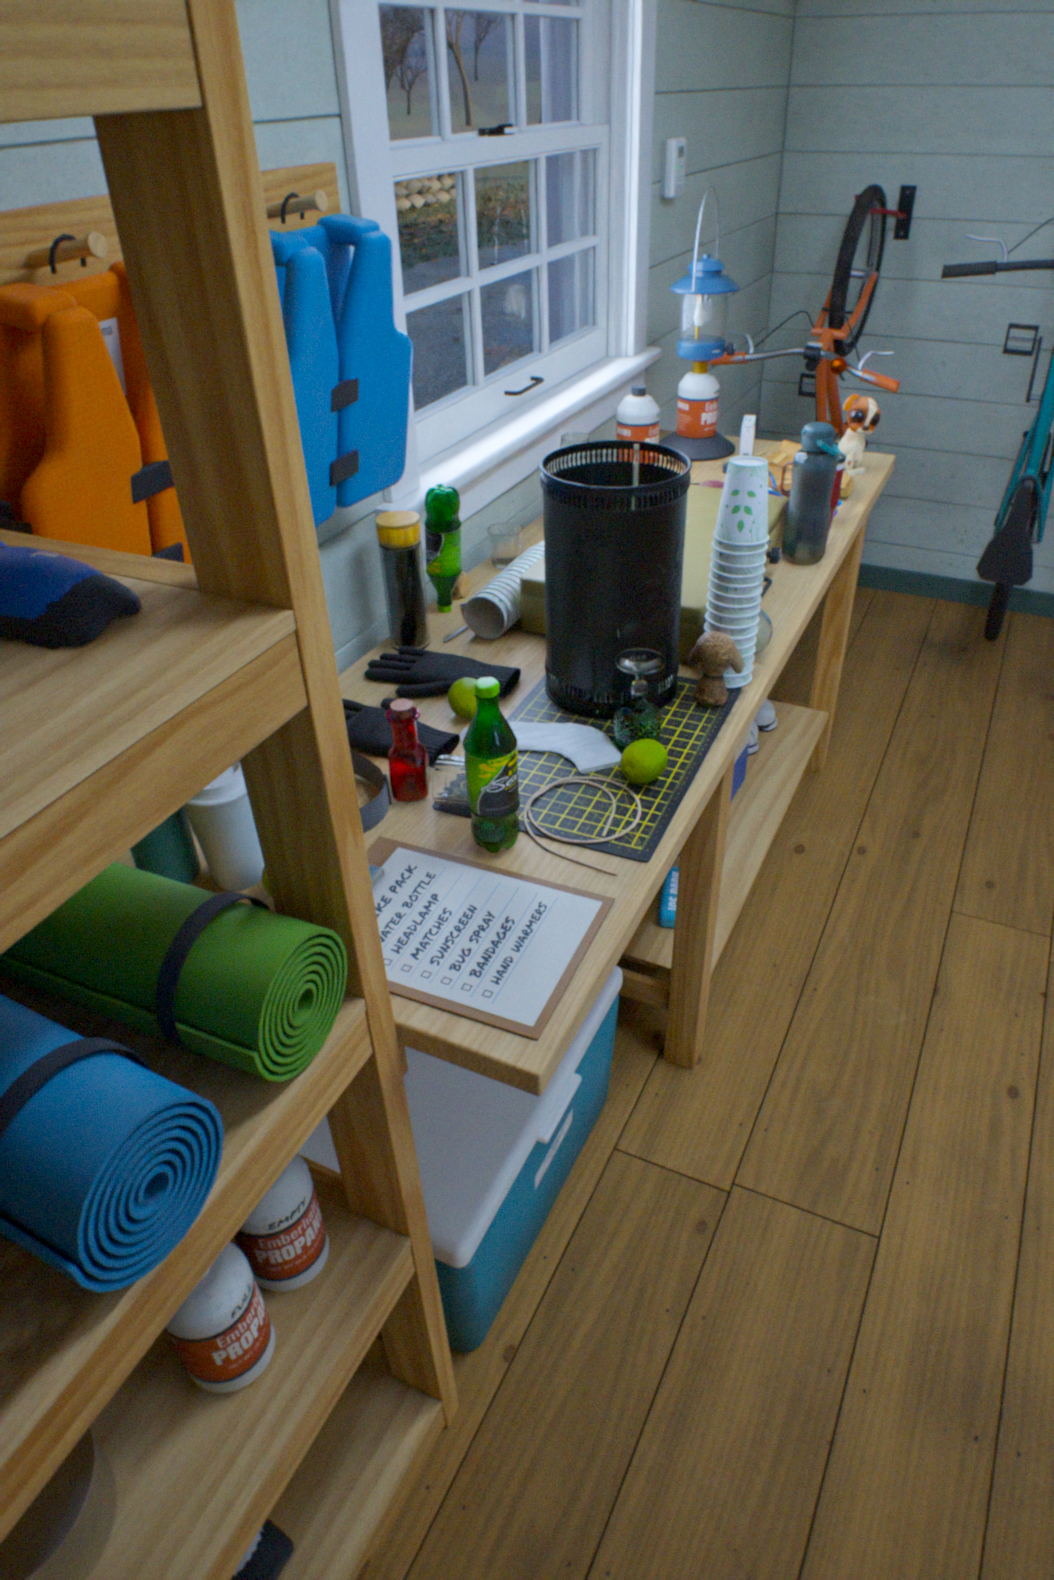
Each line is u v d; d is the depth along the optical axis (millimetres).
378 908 1158
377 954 946
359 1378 1495
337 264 1291
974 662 3408
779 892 2499
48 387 897
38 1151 663
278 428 647
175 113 539
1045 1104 1966
